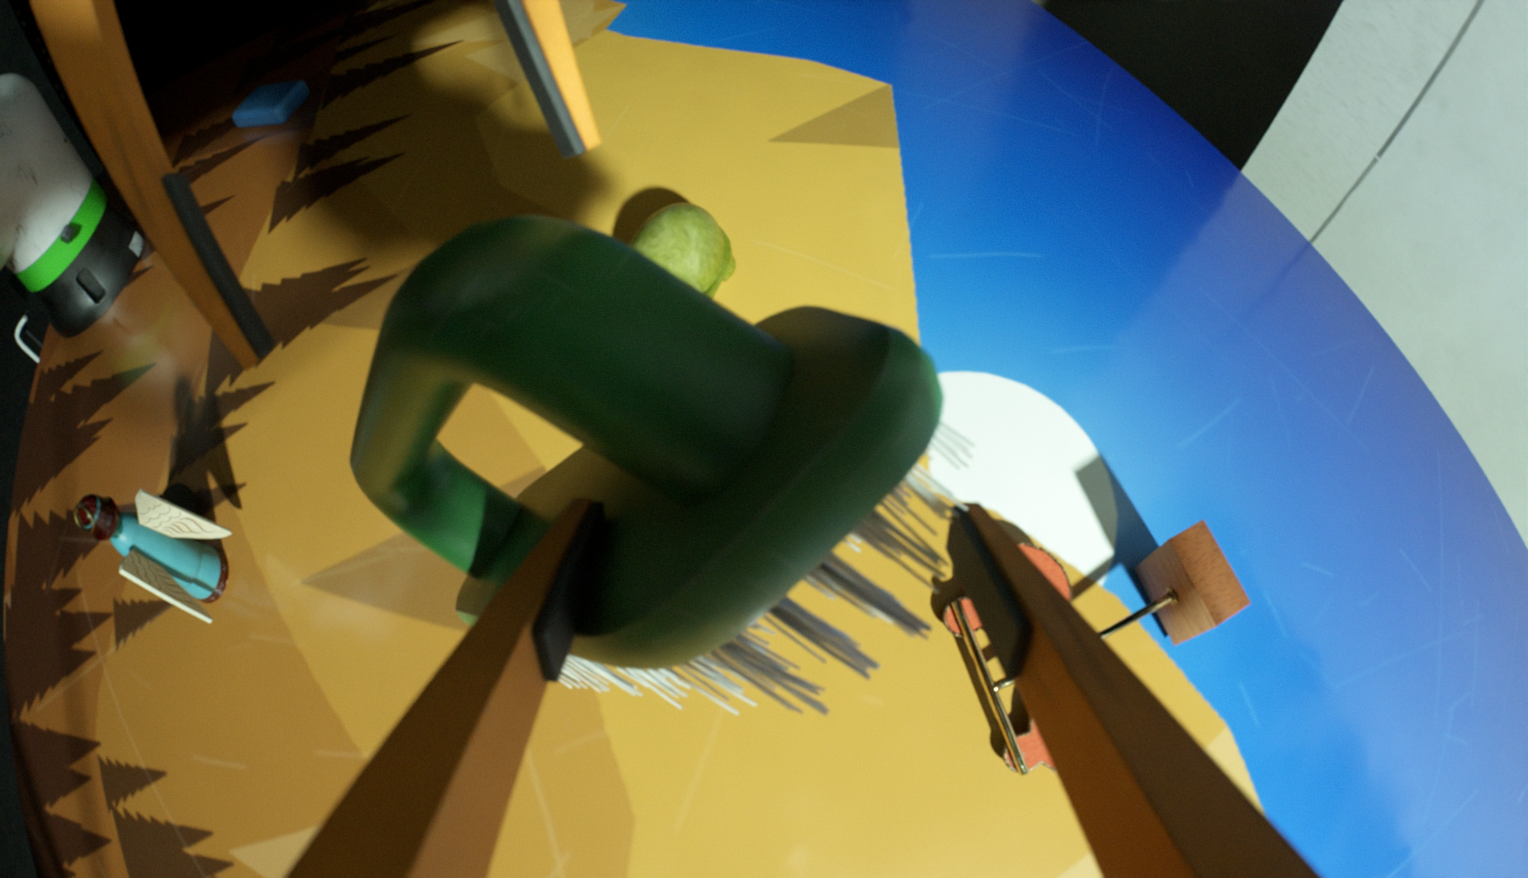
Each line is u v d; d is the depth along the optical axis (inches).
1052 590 2.90
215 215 16.54
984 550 3.36
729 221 17.93
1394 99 18.53
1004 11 28.47
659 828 9.09
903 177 19.76
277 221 16.59
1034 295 17.39
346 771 8.40
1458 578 12.55
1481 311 17.30
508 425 13.59
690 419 2.72
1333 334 17.99
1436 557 13.02
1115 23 46.99
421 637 10.48
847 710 10.84
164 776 6.60
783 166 19.54
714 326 3.02
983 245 18.33
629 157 19.25
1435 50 15.81
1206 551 10.89
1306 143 23.61
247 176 17.82
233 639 9.26
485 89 21.21
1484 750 9.01
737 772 9.93
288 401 13.01
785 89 22.12
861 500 2.50
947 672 11.40
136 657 7.99
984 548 3.38
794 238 17.76
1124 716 1.98
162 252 2.16
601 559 3.29
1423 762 9.28
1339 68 20.48
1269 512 13.87
